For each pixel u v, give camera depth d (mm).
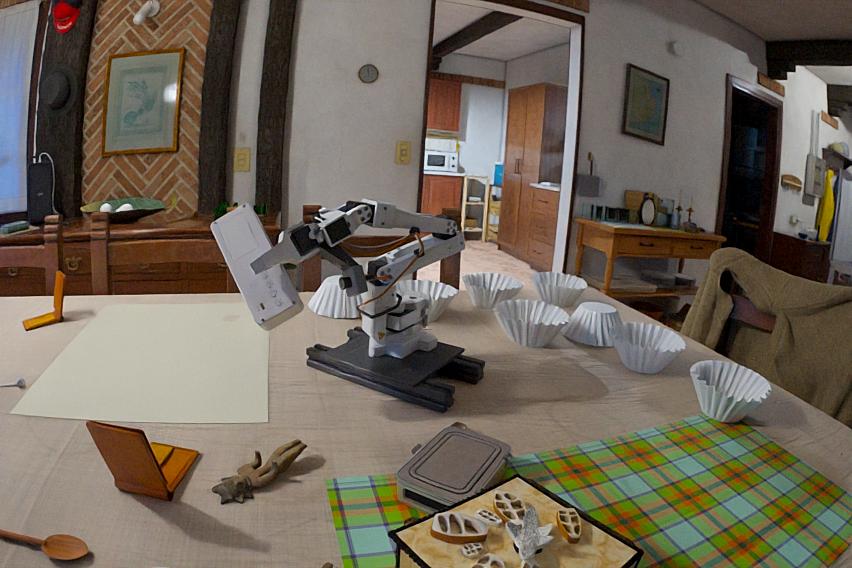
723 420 604
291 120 2336
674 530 399
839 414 659
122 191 2140
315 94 2333
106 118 1990
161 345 746
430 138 6491
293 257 575
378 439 561
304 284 1221
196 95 2132
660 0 2720
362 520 418
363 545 385
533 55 5721
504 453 493
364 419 603
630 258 3195
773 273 853
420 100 2499
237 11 1988
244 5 2073
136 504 378
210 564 330
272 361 743
